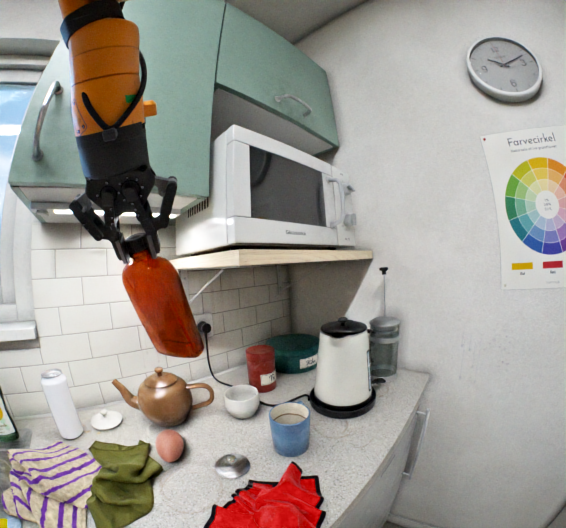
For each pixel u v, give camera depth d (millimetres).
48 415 339
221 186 436
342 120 809
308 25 811
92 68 110
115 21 95
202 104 418
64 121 230
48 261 412
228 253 398
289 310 1035
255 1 649
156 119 350
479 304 512
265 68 558
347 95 779
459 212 550
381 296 742
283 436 358
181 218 600
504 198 445
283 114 606
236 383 690
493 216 476
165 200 239
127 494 209
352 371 490
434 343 607
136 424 423
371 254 750
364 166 764
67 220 431
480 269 512
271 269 970
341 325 545
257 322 902
